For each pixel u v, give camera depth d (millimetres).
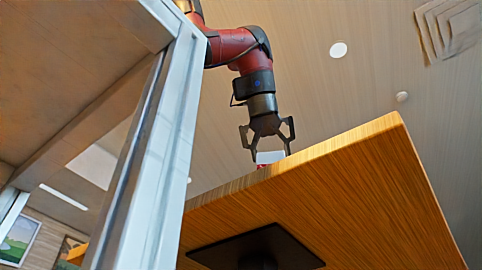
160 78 287
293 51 2605
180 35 333
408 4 2322
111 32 366
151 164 210
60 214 3593
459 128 3238
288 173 509
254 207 582
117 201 205
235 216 605
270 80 755
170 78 278
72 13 349
